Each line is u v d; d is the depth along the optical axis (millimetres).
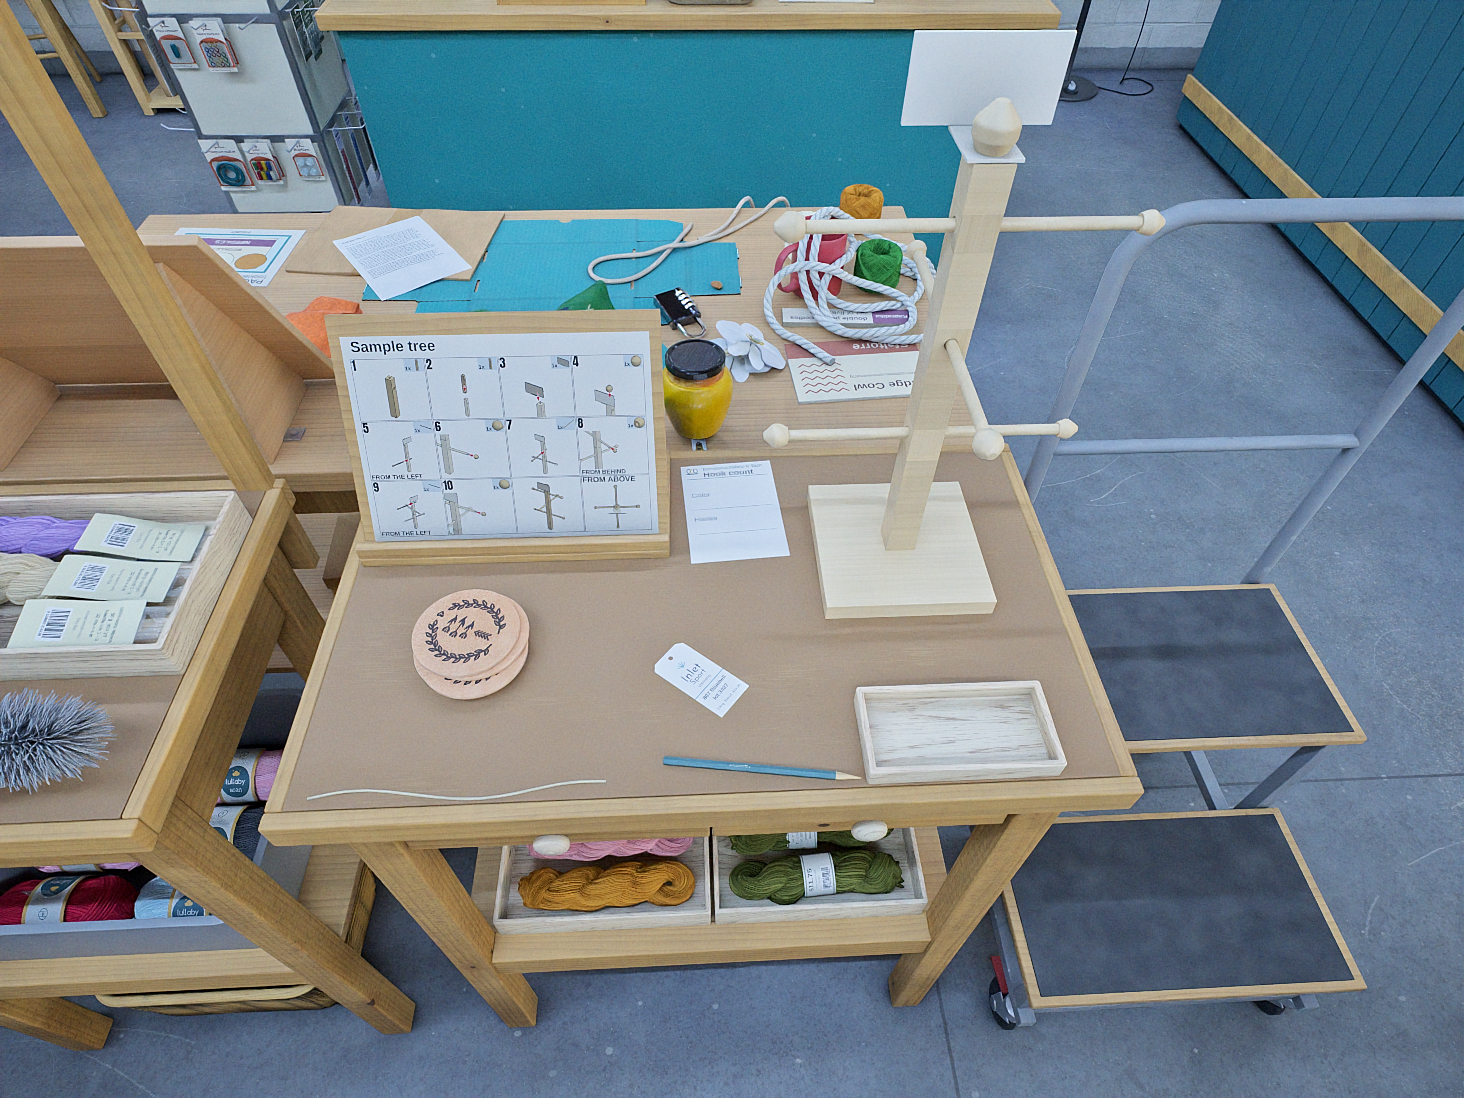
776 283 1214
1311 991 1216
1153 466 2304
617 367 825
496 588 854
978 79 578
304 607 1055
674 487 953
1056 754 719
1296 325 2759
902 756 733
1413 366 1070
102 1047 1360
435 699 769
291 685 1812
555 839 763
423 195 2336
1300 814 1651
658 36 2066
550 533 884
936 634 824
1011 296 2849
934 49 562
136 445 1045
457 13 1983
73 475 1009
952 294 640
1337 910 1531
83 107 3749
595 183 2336
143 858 790
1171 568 2063
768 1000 1421
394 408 829
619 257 1339
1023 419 2427
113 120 3665
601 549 868
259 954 1125
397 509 866
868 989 1434
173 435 1058
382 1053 1362
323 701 766
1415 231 2534
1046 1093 1339
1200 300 2849
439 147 2240
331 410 1094
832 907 1127
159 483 946
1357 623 1961
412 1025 1389
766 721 759
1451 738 1766
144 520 883
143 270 735
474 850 1582
